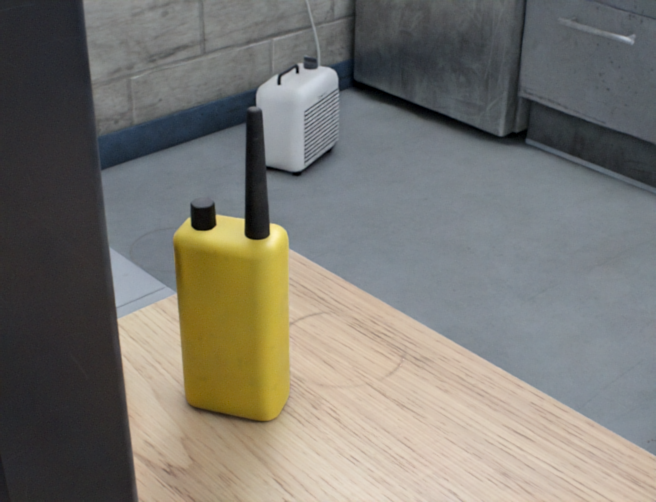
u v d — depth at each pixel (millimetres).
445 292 2053
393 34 2776
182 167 2530
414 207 2368
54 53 286
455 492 530
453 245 2218
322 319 667
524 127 2676
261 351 547
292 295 691
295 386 605
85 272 324
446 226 2292
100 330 338
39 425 336
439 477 539
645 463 551
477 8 2531
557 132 2614
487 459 552
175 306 677
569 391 1780
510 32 2484
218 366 561
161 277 2082
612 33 2274
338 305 682
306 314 672
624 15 2279
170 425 572
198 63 2605
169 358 627
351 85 3015
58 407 339
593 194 2443
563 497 527
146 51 2479
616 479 540
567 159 2613
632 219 2337
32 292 314
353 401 594
